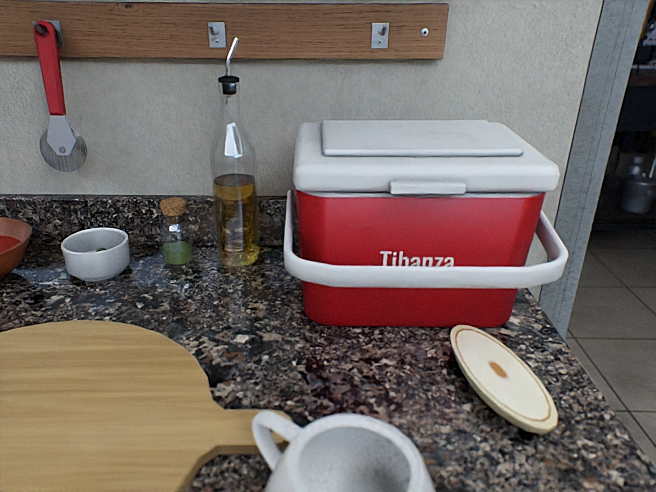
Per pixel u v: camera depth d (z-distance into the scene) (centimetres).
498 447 52.0
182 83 81.4
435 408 56.5
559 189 88.1
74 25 76.2
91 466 47.8
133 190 88.4
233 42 71.8
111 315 71.6
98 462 48.2
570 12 77.3
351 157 61.8
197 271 82.2
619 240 300.1
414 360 63.5
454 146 62.5
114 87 81.7
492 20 77.7
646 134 437.2
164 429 51.6
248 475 48.9
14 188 88.4
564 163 86.3
